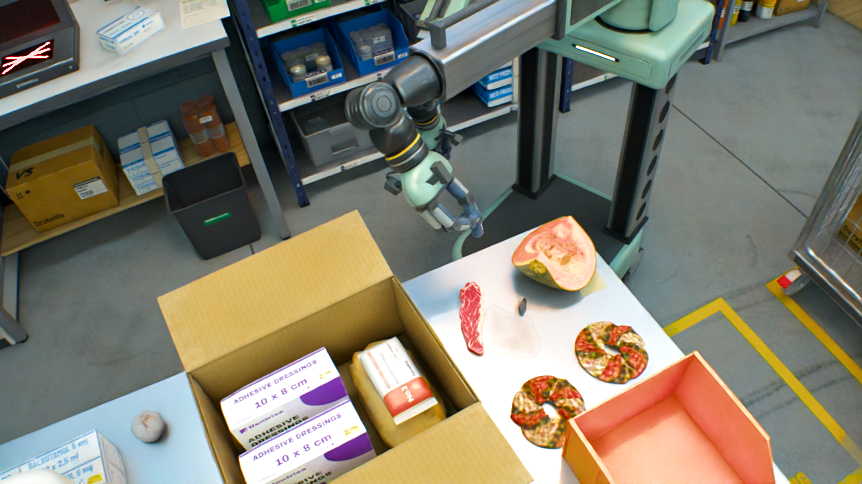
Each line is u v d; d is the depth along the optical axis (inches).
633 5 44.41
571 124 107.23
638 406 33.07
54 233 84.90
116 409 36.14
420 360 37.52
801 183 94.50
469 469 26.64
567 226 39.60
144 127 91.23
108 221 97.53
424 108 49.25
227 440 31.84
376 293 34.71
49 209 83.00
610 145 102.92
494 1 34.69
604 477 27.51
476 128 107.82
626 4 44.53
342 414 30.06
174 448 34.31
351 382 36.72
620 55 46.05
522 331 38.72
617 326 38.17
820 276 72.32
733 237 87.72
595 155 101.38
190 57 64.99
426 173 33.51
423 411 32.51
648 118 61.14
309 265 34.11
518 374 36.67
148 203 99.86
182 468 33.45
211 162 88.29
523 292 40.77
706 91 112.24
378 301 35.28
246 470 28.20
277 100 83.39
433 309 40.25
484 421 28.19
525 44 37.24
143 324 82.92
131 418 35.70
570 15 38.60
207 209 83.45
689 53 47.82
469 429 27.97
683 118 106.99
